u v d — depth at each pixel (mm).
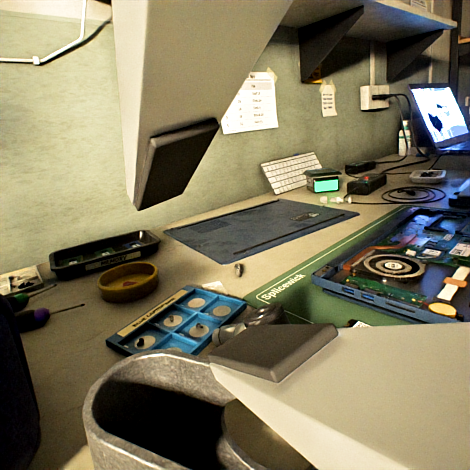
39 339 337
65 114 567
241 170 850
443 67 1707
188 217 756
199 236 592
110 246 578
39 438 190
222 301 368
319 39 875
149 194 71
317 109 1036
